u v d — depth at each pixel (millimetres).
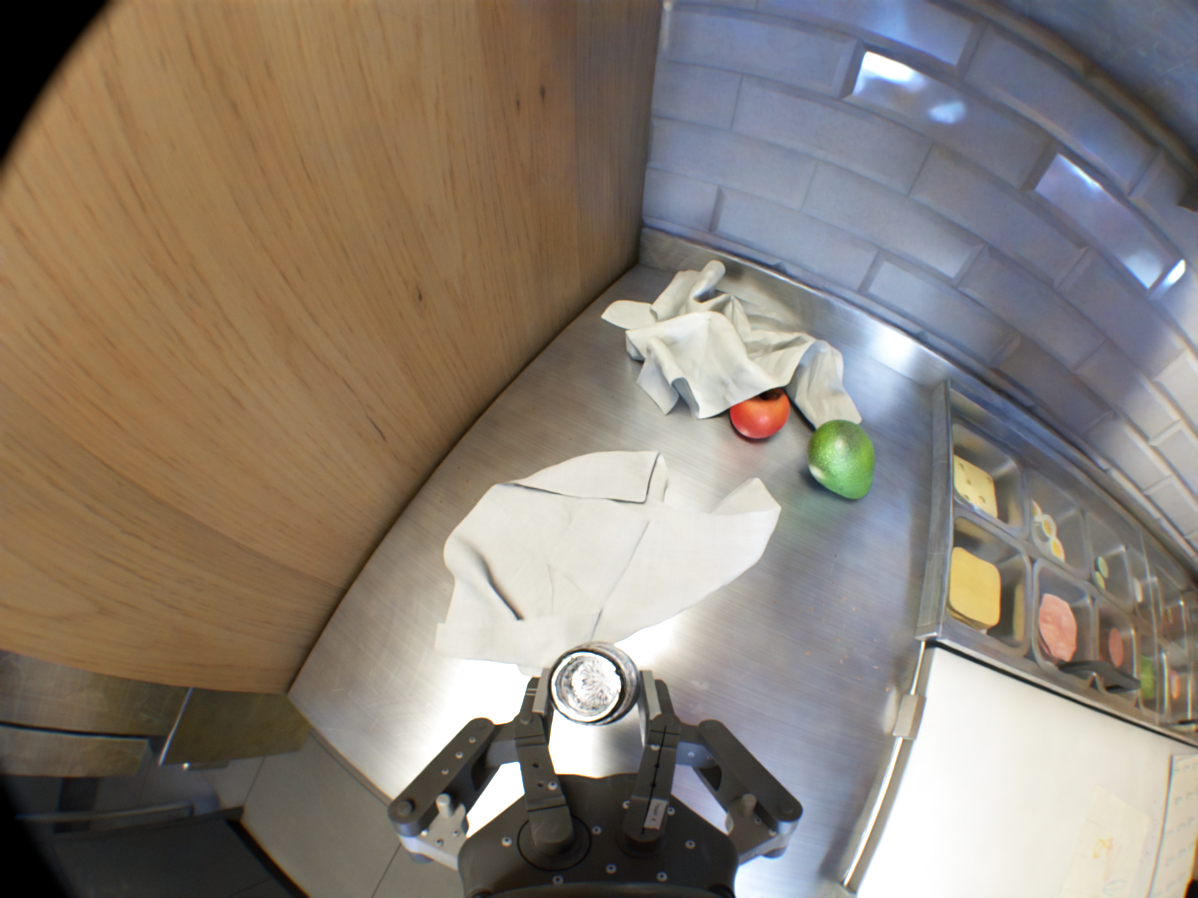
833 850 203
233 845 390
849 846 204
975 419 459
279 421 166
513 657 247
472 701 243
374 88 109
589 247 411
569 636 259
